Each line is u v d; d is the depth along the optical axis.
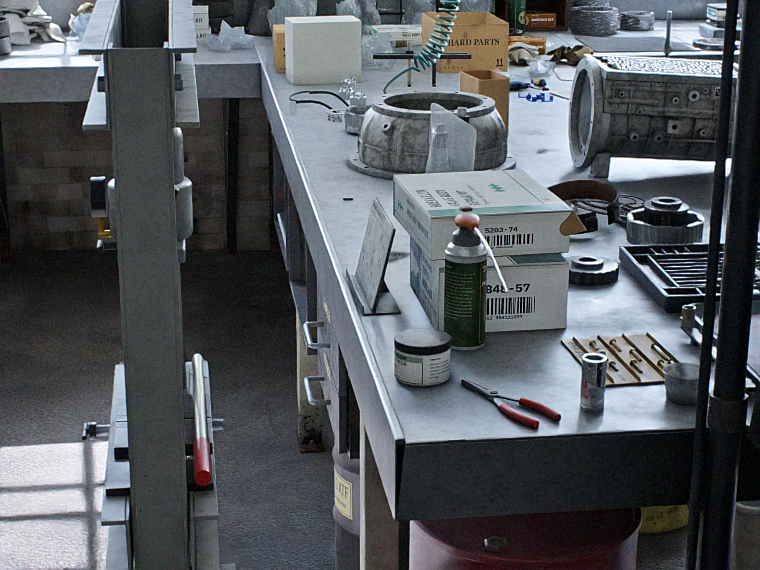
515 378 2.236
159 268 1.999
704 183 3.400
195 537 2.238
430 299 2.467
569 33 5.654
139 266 1.994
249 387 4.665
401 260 2.816
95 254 6.046
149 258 1.993
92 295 5.539
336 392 2.840
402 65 4.944
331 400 2.949
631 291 2.639
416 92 3.652
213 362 4.874
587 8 5.719
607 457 2.057
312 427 4.221
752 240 1.928
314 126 3.996
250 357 4.920
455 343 2.349
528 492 2.058
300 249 4.056
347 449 2.873
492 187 2.578
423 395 2.170
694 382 2.121
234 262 5.945
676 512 3.723
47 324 5.228
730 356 1.976
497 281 2.404
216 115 5.921
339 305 2.679
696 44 5.292
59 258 5.992
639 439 2.056
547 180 3.423
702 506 2.047
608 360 2.297
